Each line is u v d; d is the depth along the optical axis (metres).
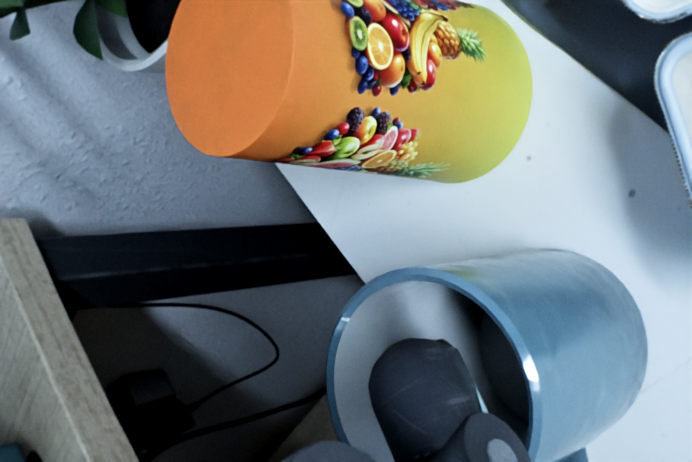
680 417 0.245
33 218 0.528
